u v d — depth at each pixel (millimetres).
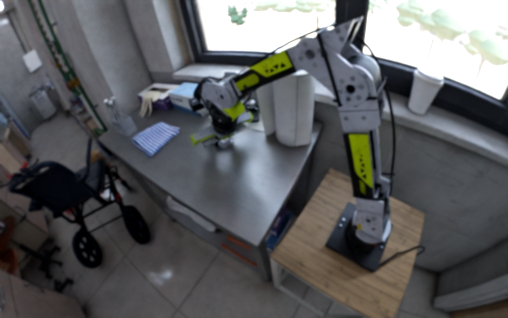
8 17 1870
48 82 3581
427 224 640
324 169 799
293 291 946
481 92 338
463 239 546
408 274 327
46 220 1388
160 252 1190
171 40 796
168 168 566
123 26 762
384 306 294
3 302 279
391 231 413
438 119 421
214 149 600
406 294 775
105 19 665
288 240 450
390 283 326
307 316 832
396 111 463
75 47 774
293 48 219
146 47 862
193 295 976
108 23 688
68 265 1083
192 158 584
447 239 609
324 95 553
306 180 810
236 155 570
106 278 1038
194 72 827
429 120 422
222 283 1023
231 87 342
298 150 554
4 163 1452
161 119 780
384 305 296
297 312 857
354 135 239
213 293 982
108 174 1212
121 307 898
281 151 559
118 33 756
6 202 814
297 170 503
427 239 690
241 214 433
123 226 1353
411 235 391
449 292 601
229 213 439
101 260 1122
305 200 1038
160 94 811
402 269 340
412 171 551
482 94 335
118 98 900
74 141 2488
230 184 498
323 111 618
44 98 3306
